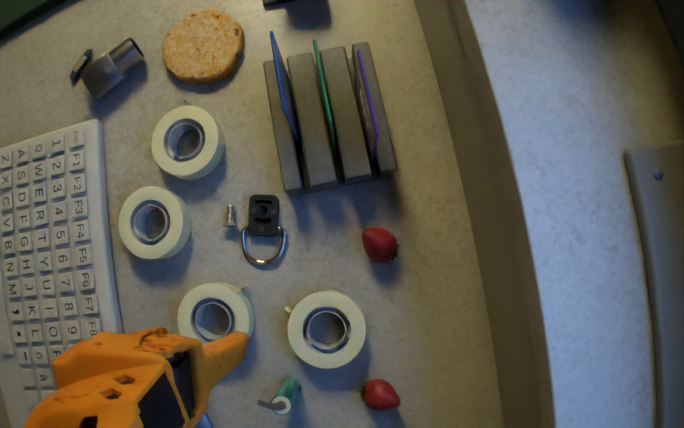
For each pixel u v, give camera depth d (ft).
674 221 0.619
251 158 1.149
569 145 0.666
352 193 1.133
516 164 0.666
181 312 1.057
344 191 1.134
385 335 1.099
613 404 0.624
